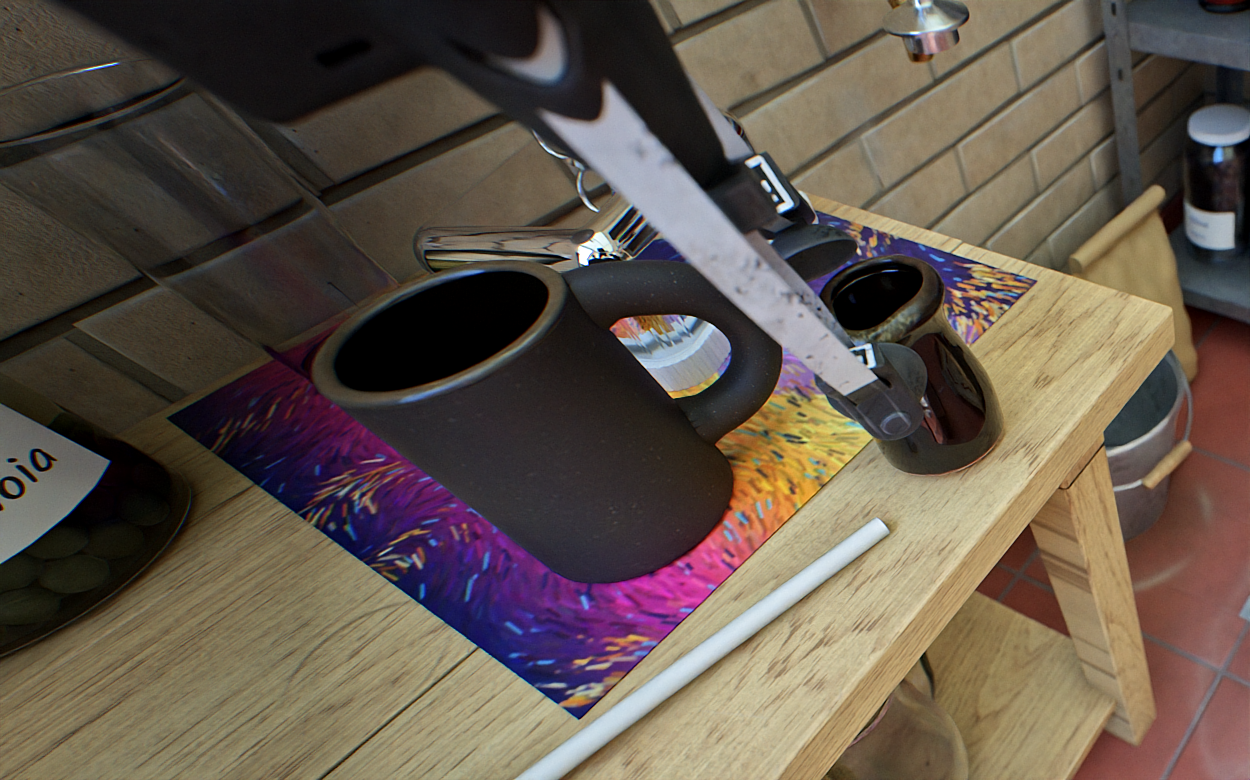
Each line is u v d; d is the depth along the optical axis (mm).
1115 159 1142
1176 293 1110
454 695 293
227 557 341
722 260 173
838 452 361
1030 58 900
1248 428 1180
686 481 315
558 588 320
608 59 132
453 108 467
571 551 298
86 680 305
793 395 388
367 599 323
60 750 286
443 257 350
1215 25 905
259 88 117
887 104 747
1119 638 669
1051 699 769
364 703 293
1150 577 1020
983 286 437
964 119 843
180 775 278
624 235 354
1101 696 769
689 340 395
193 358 412
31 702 300
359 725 287
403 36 118
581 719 284
